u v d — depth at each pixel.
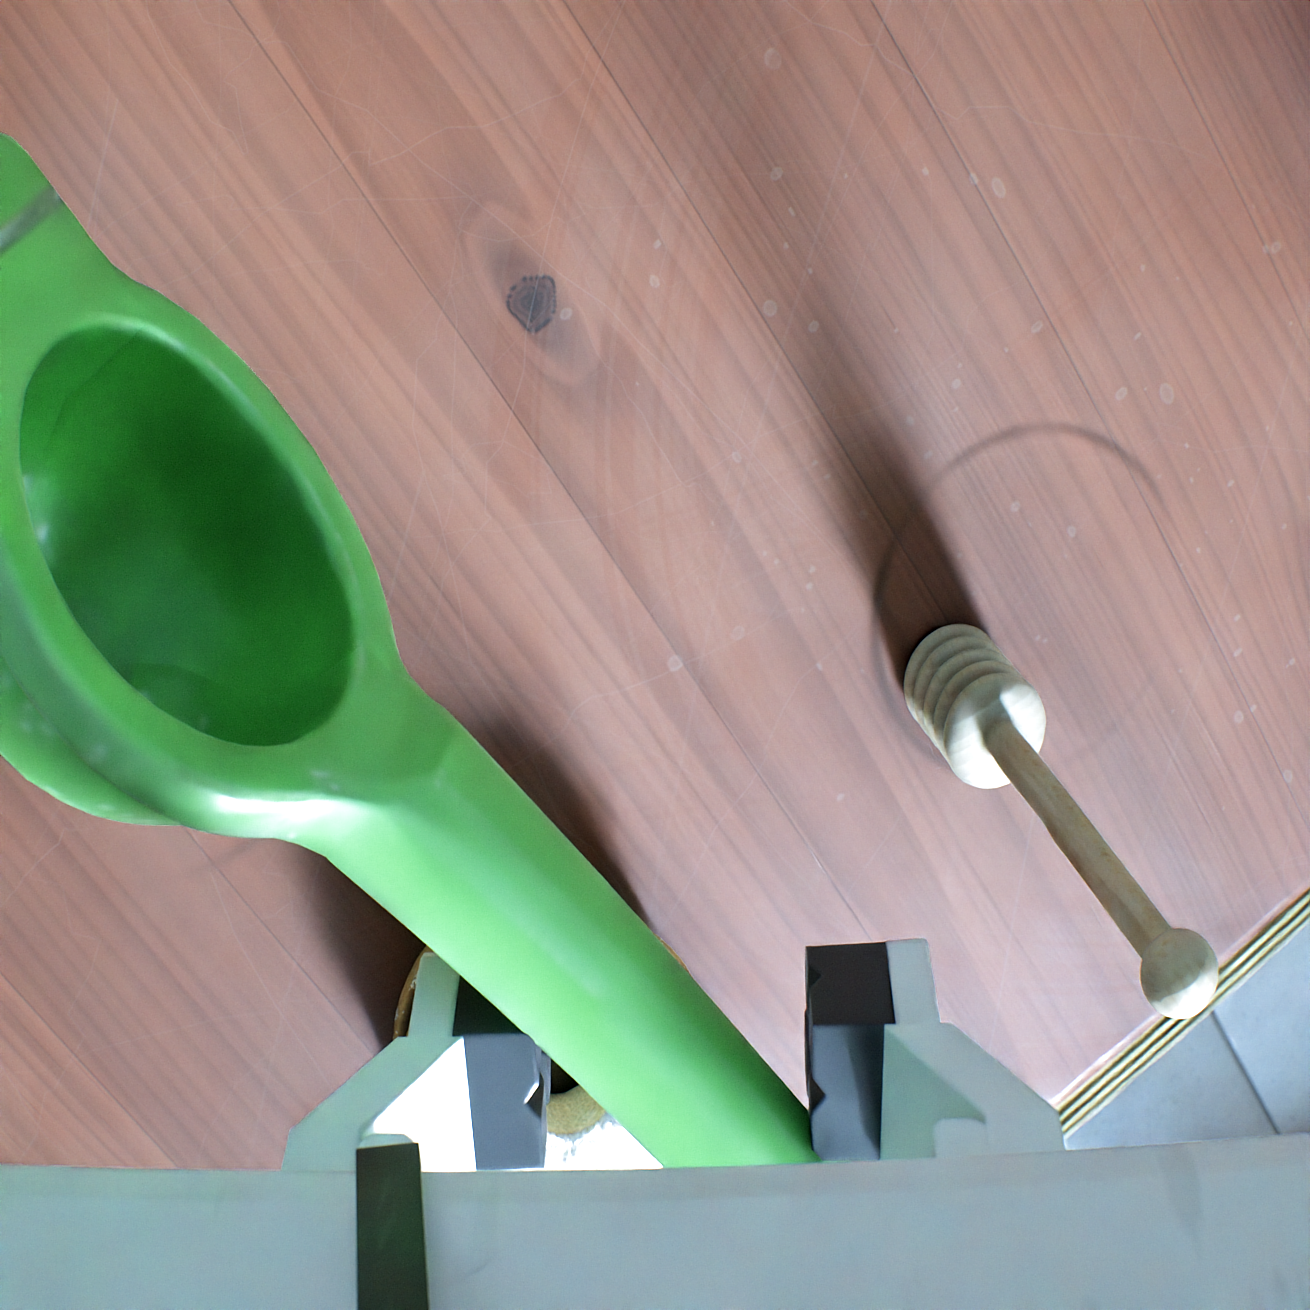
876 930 0.419
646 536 0.379
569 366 0.365
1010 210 0.372
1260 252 0.386
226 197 0.342
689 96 0.353
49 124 0.331
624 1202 0.193
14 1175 0.200
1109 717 0.414
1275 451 0.401
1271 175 0.381
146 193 0.339
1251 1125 1.452
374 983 0.398
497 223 0.353
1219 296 0.387
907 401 0.381
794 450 0.379
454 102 0.345
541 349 0.363
